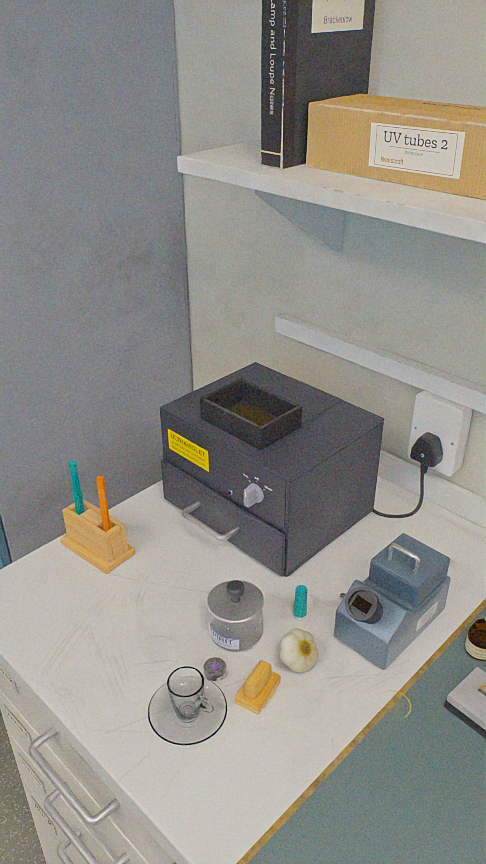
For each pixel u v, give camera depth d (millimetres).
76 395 1242
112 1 1021
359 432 951
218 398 986
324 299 1111
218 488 984
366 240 1012
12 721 1013
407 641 841
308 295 1132
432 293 968
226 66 1070
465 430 998
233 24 1031
